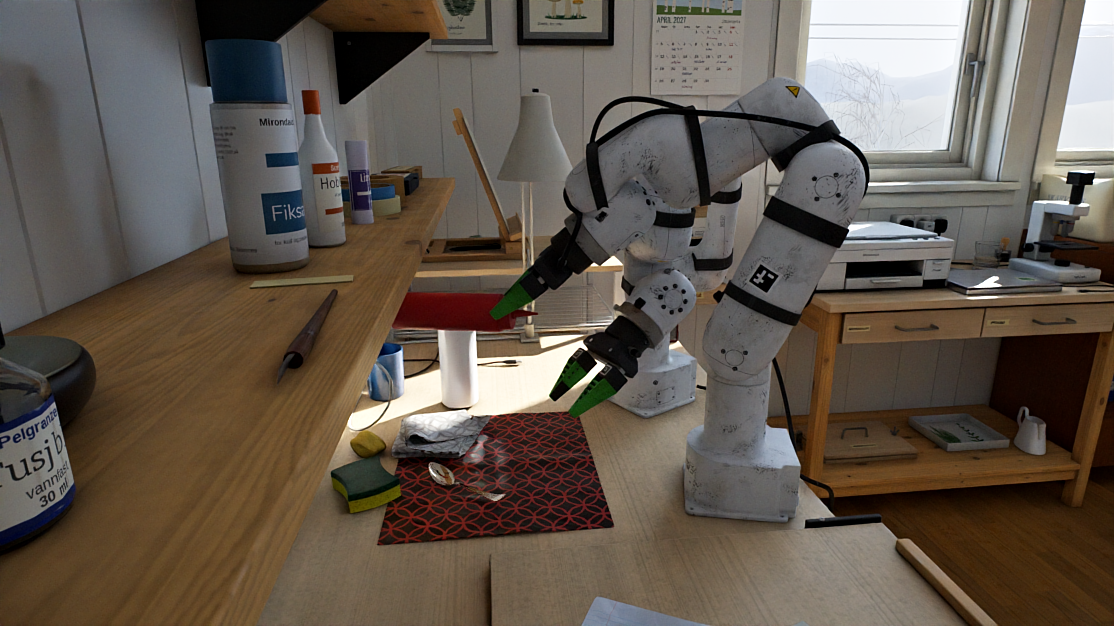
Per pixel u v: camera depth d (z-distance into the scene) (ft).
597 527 2.654
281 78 1.588
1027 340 7.676
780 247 2.133
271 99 1.563
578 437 3.411
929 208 7.524
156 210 1.766
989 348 8.133
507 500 2.839
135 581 0.534
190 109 1.994
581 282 7.289
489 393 3.990
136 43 1.693
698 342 7.654
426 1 2.994
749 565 2.339
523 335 4.995
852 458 6.881
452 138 6.707
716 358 2.333
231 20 2.062
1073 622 5.338
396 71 6.471
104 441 0.772
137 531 0.600
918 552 2.335
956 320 6.120
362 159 2.393
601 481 3.000
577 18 6.476
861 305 5.912
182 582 0.532
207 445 0.761
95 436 0.785
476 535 2.597
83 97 1.459
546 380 4.185
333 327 1.202
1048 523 6.657
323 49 3.713
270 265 1.633
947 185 7.366
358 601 2.254
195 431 0.796
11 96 1.234
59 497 0.601
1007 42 7.274
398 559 2.471
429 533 2.620
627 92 6.781
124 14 1.640
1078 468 6.798
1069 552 6.205
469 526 2.658
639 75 6.748
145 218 1.707
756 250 2.185
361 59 3.995
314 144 1.911
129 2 1.666
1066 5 7.013
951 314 6.096
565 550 2.430
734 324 2.256
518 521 2.683
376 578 2.368
